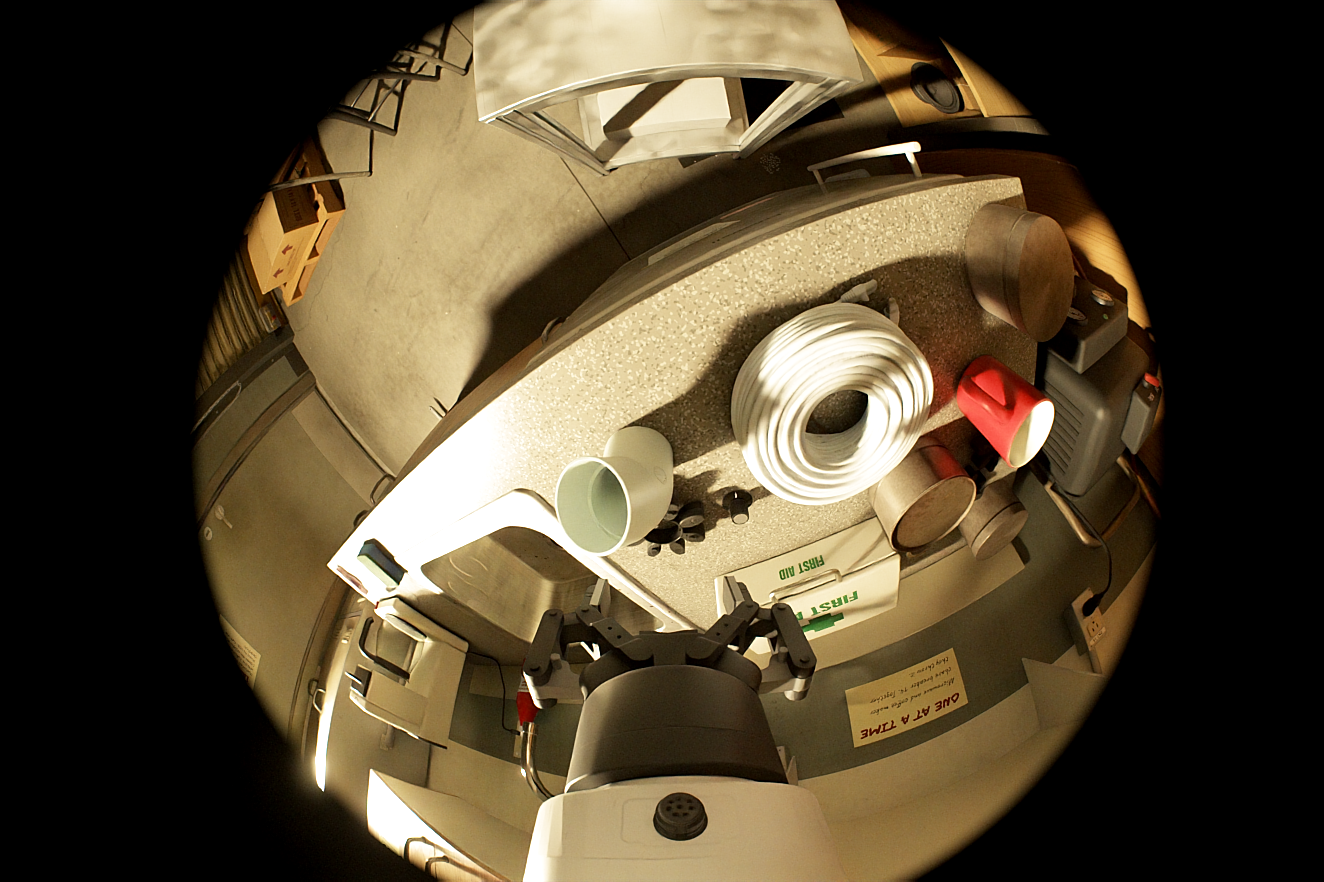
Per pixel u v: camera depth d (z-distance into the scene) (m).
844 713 0.397
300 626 0.654
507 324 1.092
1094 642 0.139
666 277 0.282
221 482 0.393
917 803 0.186
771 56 0.170
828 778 0.319
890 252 0.200
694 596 0.485
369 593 0.594
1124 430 0.158
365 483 1.356
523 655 0.714
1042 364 0.287
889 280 0.214
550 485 0.340
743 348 0.256
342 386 1.155
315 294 0.821
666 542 0.364
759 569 0.422
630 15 0.128
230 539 0.401
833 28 0.118
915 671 0.380
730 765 0.064
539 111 0.277
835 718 0.398
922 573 0.488
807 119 0.654
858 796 0.267
